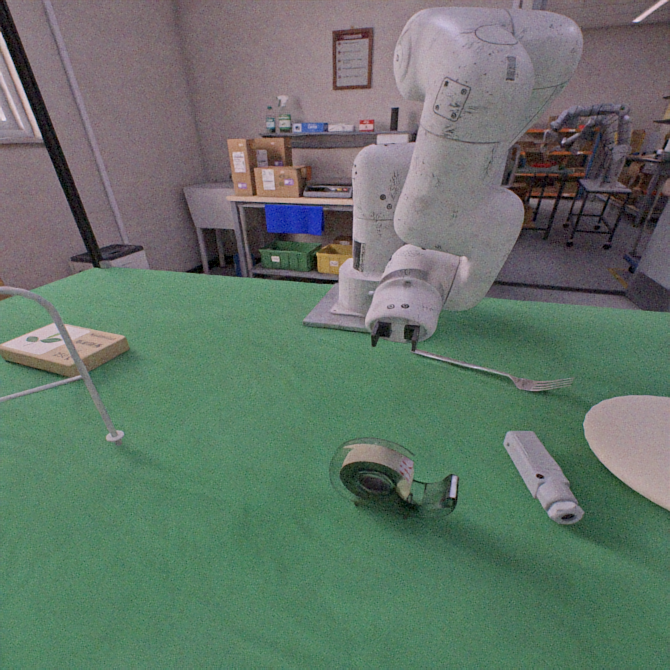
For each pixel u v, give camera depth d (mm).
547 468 330
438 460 368
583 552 285
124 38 2348
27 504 329
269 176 2448
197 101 2973
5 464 371
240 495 335
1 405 454
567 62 350
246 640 238
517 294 2903
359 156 535
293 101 2775
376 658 229
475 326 624
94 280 854
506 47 275
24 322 661
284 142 2543
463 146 315
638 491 318
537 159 4670
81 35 2103
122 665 228
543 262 3616
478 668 224
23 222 1992
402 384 481
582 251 3935
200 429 412
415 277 418
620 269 3400
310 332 613
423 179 353
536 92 370
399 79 363
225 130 3033
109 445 392
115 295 770
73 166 2188
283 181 2440
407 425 413
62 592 265
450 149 320
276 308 701
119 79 2364
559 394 459
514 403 444
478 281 421
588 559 281
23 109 1945
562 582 266
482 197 362
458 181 340
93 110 2242
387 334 411
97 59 2211
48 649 235
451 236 383
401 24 2360
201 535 302
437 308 415
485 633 240
